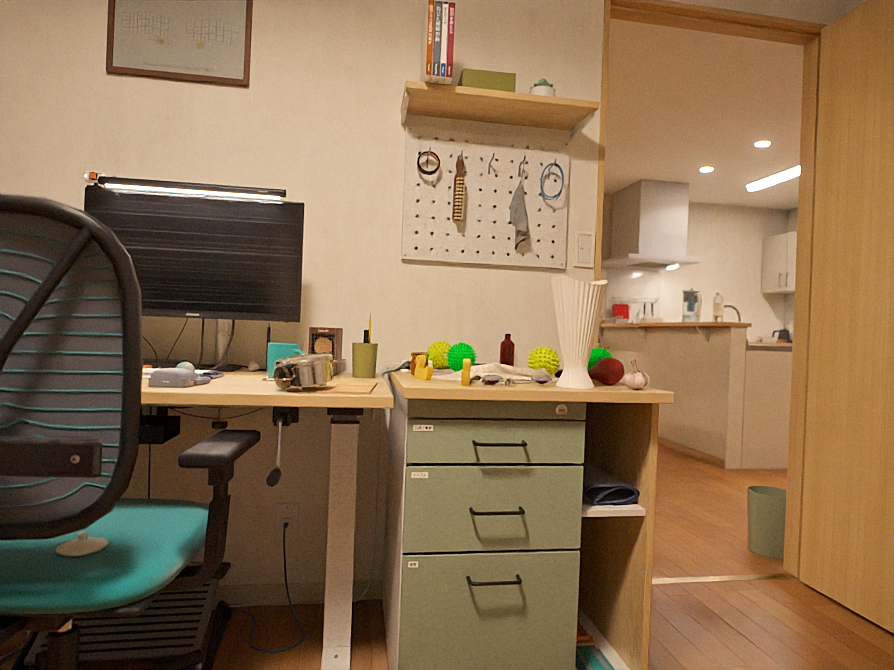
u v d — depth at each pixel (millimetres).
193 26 1656
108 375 828
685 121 3907
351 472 1420
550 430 1227
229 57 1674
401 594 1178
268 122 1702
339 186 1738
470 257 1786
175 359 1665
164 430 1592
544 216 1824
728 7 1946
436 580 1189
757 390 3804
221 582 1691
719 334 3889
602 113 1866
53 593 828
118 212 1409
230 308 1455
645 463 1306
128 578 872
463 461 1196
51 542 966
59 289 794
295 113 1715
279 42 1706
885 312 1710
